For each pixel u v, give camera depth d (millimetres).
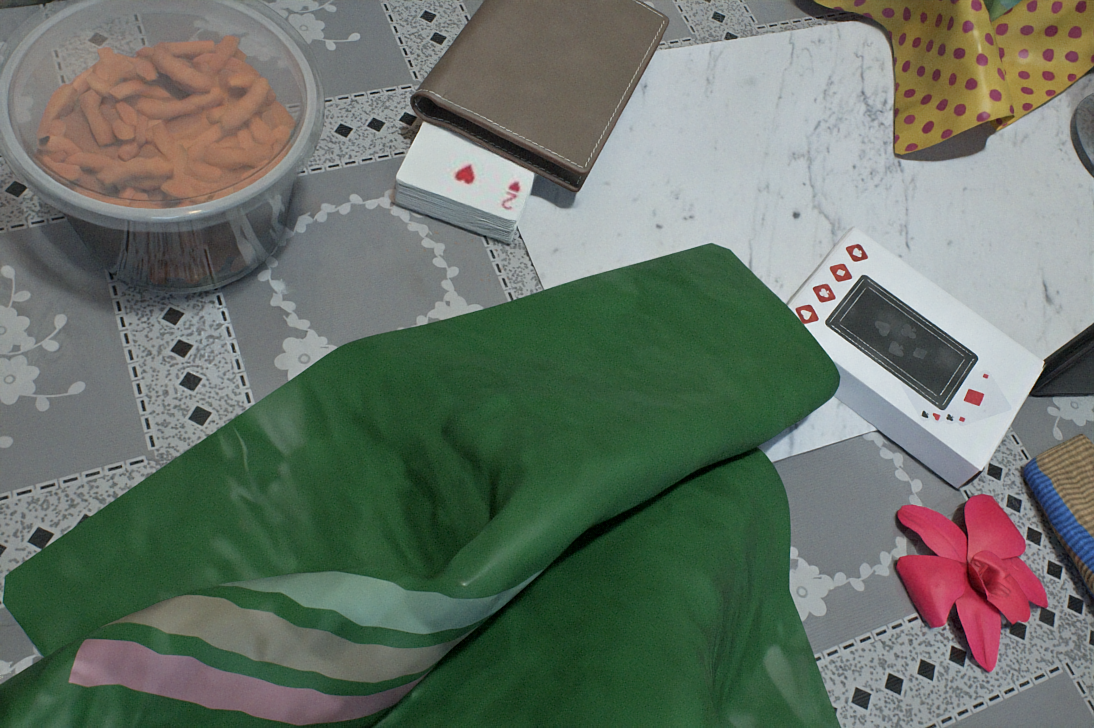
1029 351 492
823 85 587
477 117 483
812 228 533
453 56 499
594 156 489
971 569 441
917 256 537
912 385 470
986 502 463
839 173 556
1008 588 437
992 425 467
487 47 506
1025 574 449
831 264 496
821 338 474
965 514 456
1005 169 580
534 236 499
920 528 451
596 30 529
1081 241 563
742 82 576
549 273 490
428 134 495
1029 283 541
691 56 579
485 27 512
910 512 459
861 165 561
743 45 591
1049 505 466
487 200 482
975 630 432
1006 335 494
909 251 537
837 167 557
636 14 543
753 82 578
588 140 493
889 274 500
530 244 496
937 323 490
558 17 526
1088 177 589
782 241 525
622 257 502
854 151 566
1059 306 537
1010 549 449
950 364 480
